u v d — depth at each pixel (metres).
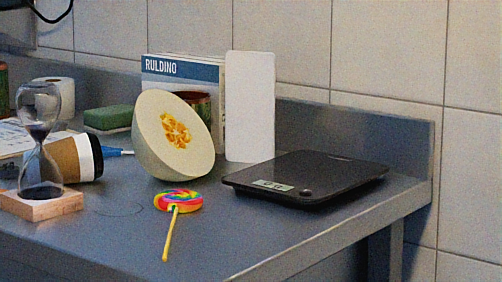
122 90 1.801
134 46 1.790
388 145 1.468
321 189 1.321
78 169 1.378
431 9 1.410
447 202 1.443
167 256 1.127
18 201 1.256
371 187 1.400
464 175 1.419
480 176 1.404
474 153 1.404
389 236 1.429
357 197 1.353
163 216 1.267
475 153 1.403
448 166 1.433
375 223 1.319
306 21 1.547
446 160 1.433
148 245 1.162
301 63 1.566
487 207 1.405
